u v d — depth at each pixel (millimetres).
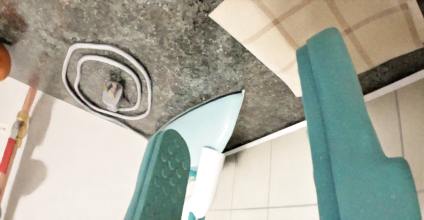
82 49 334
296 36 232
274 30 232
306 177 333
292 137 376
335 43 51
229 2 217
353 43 217
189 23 255
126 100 436
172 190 84
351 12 194
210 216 530
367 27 201
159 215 76
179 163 91
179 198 86
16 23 310
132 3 248
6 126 755
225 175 518
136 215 72
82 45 316
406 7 170
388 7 178
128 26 278
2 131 746
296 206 335
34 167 777
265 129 414
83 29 297
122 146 937
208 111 358
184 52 295
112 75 375
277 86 311
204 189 338
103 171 885
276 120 382
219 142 339
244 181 455
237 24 235
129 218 73
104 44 310
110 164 902
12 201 726
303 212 322
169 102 408
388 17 185
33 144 789
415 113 222
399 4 172
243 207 438
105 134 914
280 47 246
